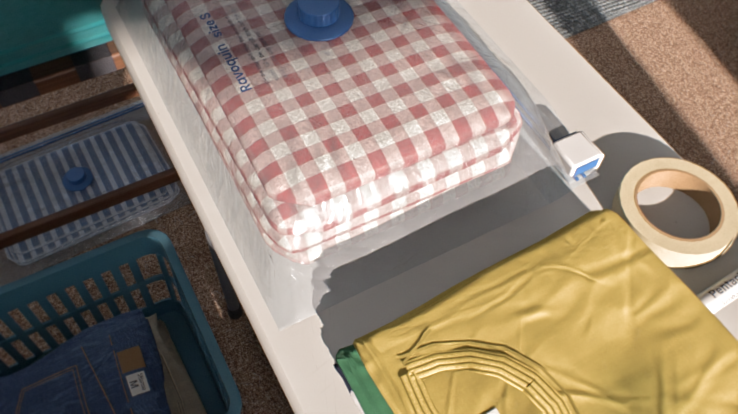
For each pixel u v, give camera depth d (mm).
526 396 466
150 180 1399
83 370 1117
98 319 1259
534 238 620
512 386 470
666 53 1795
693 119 1671
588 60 1773
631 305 511
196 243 1443
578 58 748
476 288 516
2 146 1569
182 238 1448
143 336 1158
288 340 560
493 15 783
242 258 601
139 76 716
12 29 787
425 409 461
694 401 469
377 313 576
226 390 1024
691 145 1626
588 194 649
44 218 1343
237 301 1314
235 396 1012
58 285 1142
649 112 1680
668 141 1631
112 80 1690
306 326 567
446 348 488
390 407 473
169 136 673
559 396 466
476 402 464
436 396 467
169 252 1142
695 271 606
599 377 477
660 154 678
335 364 534
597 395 470
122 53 740
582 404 466
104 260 1153
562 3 1884
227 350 1315
